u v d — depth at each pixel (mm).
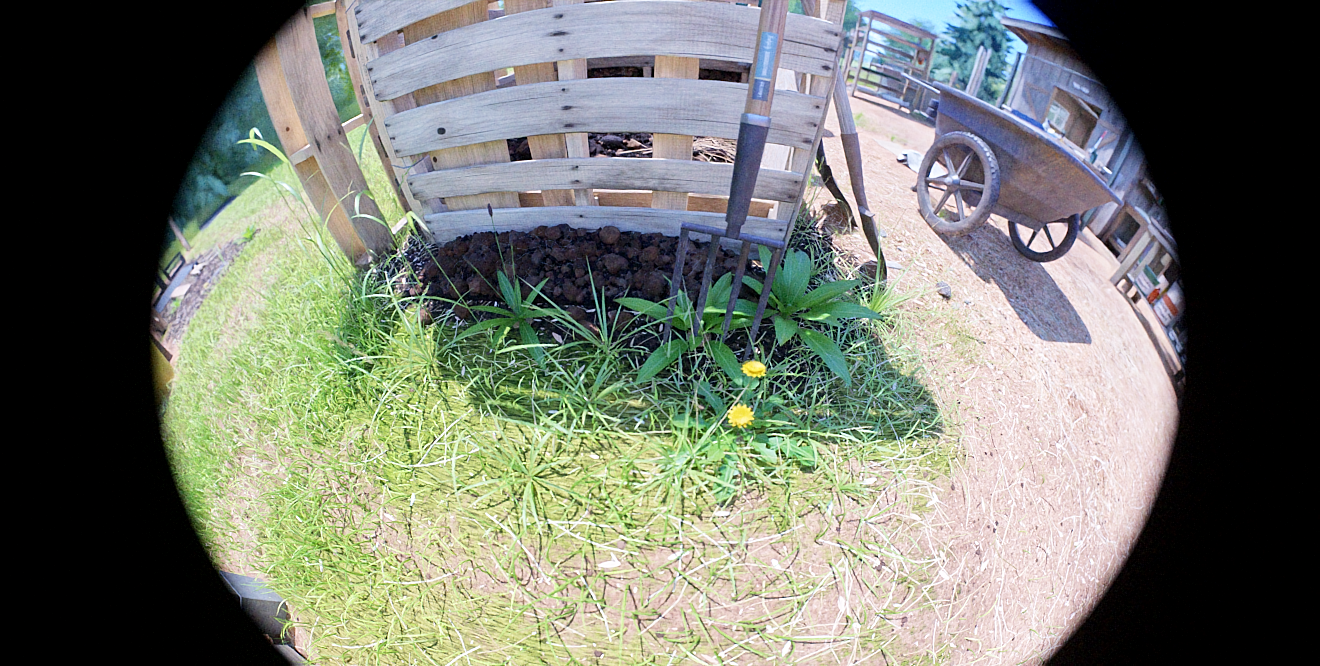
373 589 329
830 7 339
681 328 713
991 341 783
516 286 742
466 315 764
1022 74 2448
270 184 2155
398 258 910
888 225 1113
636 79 509
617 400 639
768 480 536
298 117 401
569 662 321
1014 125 605
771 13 294
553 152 712
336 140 569
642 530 478
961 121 875
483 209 796
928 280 940
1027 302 932
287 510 365
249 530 294
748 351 684
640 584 407
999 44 9199
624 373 674
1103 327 903
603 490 508
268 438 454
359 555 388
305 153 486
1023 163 652
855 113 2726
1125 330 923
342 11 294
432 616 331
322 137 513
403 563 376
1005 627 279
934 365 658
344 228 793
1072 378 691
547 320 710
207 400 443
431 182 697
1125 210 1542
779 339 593
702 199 853
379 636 283
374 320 686
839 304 723
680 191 732
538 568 442
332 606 272
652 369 644
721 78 1331
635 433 589
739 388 652
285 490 401
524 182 718
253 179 3273
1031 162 619
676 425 573
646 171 691
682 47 448
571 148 659
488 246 788
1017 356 749
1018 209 902
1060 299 991
